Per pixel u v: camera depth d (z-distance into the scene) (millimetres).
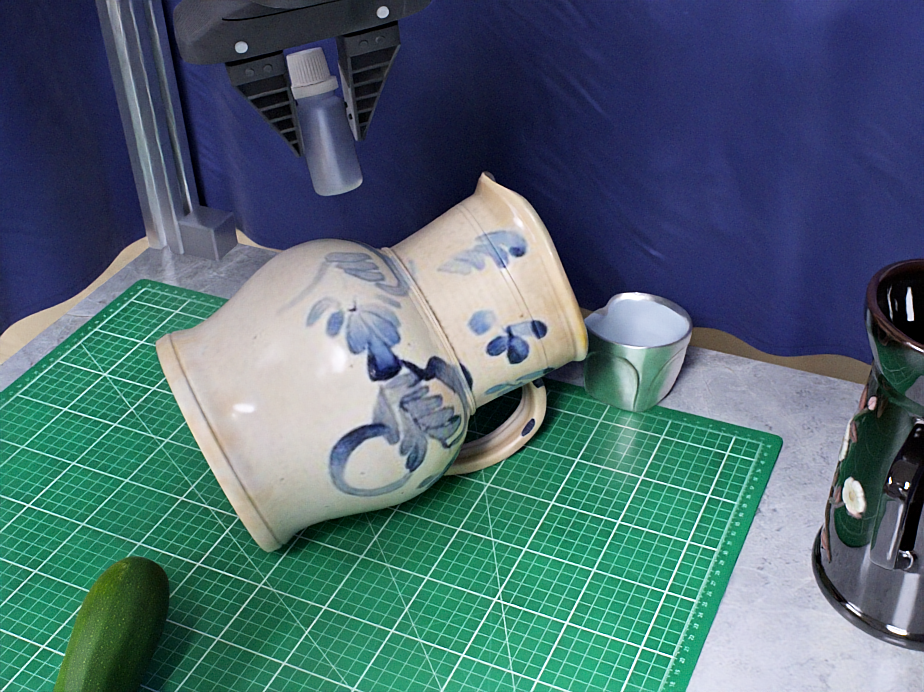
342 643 777
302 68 633
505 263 782
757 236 966
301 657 769
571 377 996
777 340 1001
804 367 1312
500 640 774
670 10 885
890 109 873
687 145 945
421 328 765
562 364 834
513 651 766
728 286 1013
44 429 963
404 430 753
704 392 974
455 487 891
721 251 998
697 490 879
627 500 873
